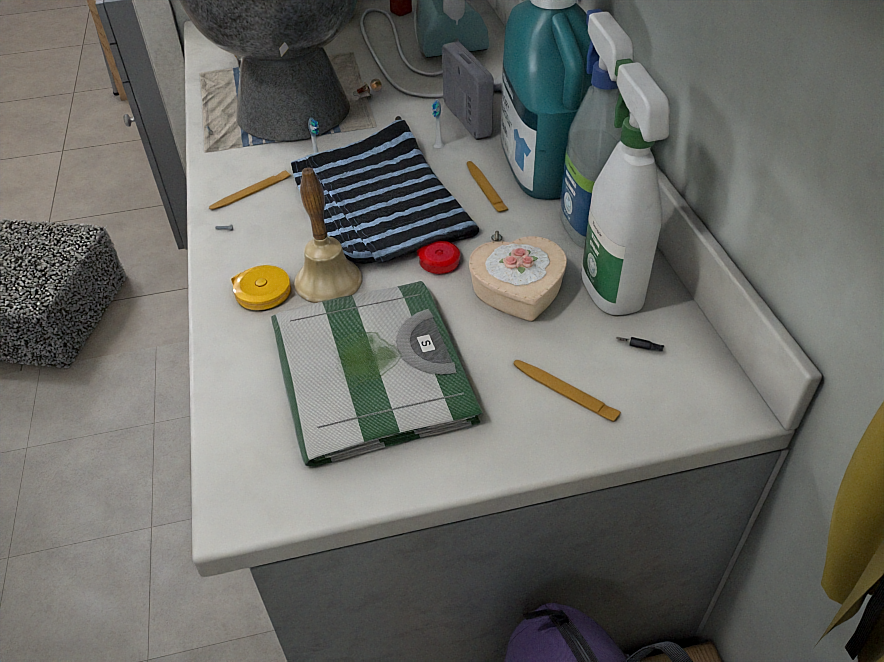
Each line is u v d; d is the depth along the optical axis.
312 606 0.805
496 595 0.884
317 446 0.761
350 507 0.734
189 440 1.924
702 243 0.871
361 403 0.797
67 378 2.083
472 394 0.802
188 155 1.172
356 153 1.122
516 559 0.836
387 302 0.901
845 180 0.653
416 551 0.776
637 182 0.791
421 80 1.312
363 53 1.388
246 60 1.156
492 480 0.750
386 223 1.012
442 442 0.784
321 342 0.860
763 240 0.785
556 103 0.975
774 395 0.785
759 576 0.921
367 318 0.884
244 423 0.809
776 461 0.818
